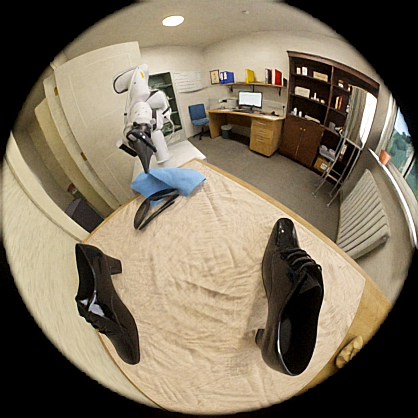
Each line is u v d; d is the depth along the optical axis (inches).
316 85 29.05
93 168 29.84
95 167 30.44
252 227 9.25
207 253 8.36
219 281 6.93
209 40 37.98
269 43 23.63
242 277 6.90
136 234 9.91
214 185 12.92
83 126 19.29
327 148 51.82
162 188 12.53
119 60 12.87
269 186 58.94
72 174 28.93
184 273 7.50
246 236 8.83
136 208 12.10
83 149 23.31
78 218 32.56
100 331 2.12
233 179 13.28
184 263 8.00
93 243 9.33
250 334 4.11
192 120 104.91
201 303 6.01
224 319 5.13
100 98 18.69
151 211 11.56
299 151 63.86
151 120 11.13
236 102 81.74
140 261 8.18
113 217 11.63
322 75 19.46
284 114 63.97
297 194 53.17
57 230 6.41
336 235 34.12
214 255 8.21
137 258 8.35
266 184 60.10
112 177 38.60
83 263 4.72
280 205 10.28
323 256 6.26
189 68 65.75
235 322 4.89
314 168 61.46
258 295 5.88
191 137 118.09
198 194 12.32
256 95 62.27
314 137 48.78
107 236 9.92
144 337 3.93
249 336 4.01
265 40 22.70
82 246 4.51
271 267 5.56
